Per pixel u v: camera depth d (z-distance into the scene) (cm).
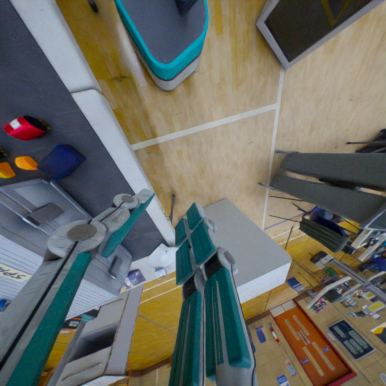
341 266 287.9
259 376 411.2
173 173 108.3
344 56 96.4
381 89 120.7
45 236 22.6
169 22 49.5
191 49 55.2
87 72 21.8
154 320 266.7
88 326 102.8
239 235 85.7
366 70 106.9
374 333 424.5
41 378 242.0
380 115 137.6
